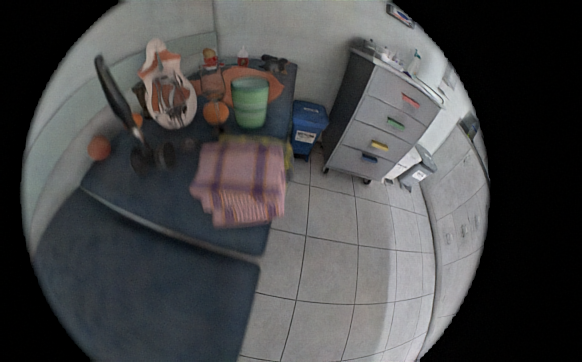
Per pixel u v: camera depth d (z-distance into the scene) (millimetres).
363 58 476
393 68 345
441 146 758
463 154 454
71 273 117
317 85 929
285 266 811
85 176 282
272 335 604
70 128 206
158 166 258
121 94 139
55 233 148
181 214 236
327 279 761
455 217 550
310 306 685
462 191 488
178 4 305
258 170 232
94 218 208
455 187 584
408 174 1001
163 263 181
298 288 743
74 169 265
